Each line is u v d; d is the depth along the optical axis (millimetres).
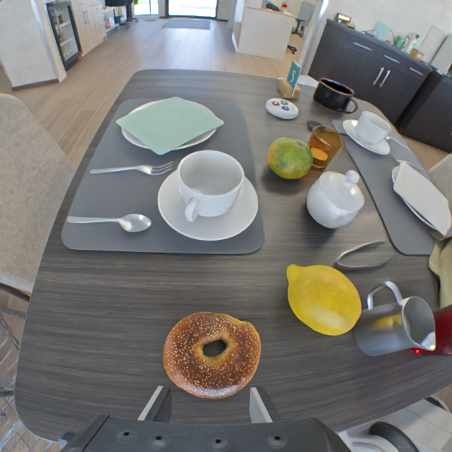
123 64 2300
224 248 291
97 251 272
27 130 448
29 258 476
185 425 69
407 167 433
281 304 266
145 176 339
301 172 343
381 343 209
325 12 1514
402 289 295
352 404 209
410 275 310
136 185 328
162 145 350
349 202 277
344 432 451
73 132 1503
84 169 340
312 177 390
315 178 390
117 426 63
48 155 531
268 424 70
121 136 385
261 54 2875
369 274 301
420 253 332
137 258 274
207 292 264
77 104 1730
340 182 286
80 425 170
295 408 206
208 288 266
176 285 264
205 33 3486
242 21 2420
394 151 500
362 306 275
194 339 210
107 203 306
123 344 222
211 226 292
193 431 66
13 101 383
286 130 460
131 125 373
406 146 536
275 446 57
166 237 289
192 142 368
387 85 1759
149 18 4313
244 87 556
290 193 361
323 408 206
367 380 224
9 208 424
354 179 264
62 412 172
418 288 299
